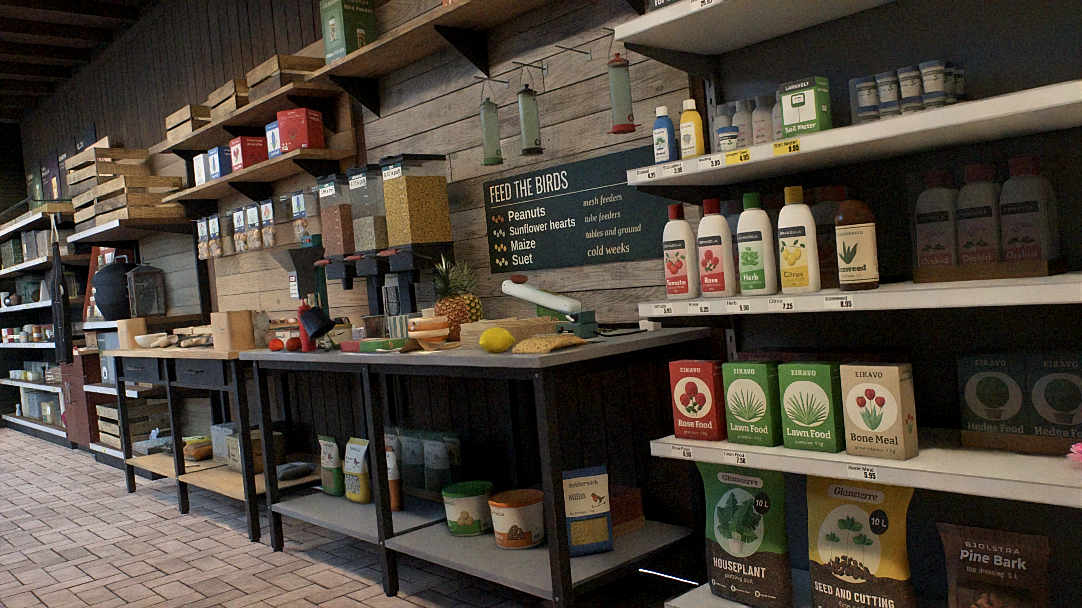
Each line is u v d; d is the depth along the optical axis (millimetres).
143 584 3401
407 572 3252
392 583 3007
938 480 1776
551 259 3209
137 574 3527
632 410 3020
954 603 1896
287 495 4701
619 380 3054
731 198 2590
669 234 2317
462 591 3000
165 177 5592
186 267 5895
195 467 4657
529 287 2858
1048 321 1984
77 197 6148
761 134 2287
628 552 2628
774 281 2123
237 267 5310
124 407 5116
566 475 2658
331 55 3809
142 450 5623
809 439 2059
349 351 3091
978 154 2064
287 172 4567
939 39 2106
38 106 8482
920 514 2248
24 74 7350
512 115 3312
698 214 2706
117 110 6768
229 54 5172
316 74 3822
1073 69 1902
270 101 4235
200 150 5388
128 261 6716
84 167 6300
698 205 2523
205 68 5450
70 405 6834
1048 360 1833
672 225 2310
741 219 2151
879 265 2269
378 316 3297
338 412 4579
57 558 3870
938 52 2110
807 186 2402
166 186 5594
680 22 2193
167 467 4731
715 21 2213
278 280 4909
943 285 1834
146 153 6075
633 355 2555
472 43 3338
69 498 5134
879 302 1835
